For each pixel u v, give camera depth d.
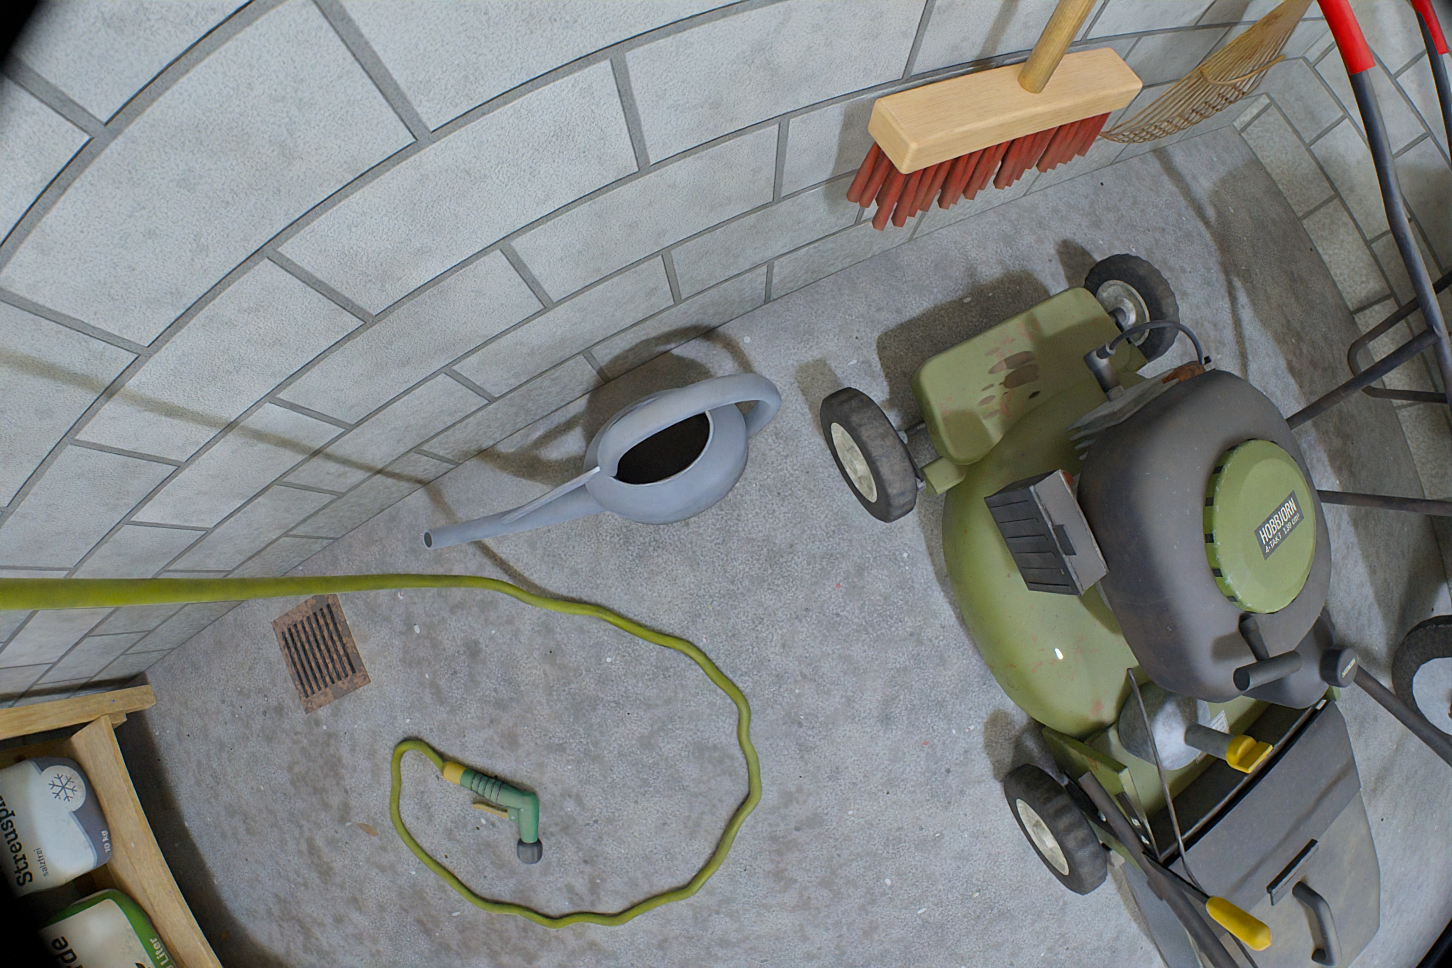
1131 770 0.531
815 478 0.738
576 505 0.632
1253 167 0.850
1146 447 0.408
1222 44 0.506
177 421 0.310
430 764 0.671
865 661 0.702
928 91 0.363
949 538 0.643
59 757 0.486
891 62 0.382
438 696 0.688
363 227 0.289
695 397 0.479
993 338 0.634
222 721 0.666
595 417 0.748
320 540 0.682
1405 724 0.361
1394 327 0.705
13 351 0.158
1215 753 0.408
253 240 0.239
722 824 0.667
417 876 0.641
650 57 0.288
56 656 0.423
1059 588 0.470
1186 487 0.389
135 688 0.630
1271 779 0.445
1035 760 0.679
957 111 0.360
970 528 0.601
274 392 0.367
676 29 0.275
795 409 0.752
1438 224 0.525
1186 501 0.387
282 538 0.602
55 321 0.171
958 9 0.340
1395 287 0.669
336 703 0.681
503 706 0.688
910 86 0.423
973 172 0.455
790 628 0.709
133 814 0.510
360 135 0.230
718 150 0.410
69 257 0.154
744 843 0.663
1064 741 0.574
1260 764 0.466
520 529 0.587
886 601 0.714
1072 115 0.392
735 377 0.507
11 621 0.305
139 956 0.405
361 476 0.593
